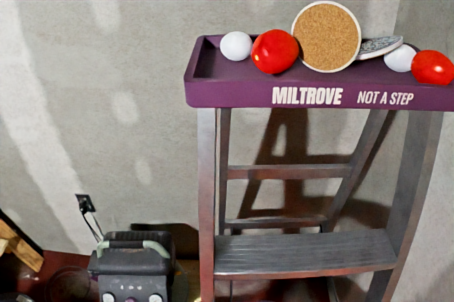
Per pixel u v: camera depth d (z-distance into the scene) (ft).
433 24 1.756
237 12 2.317
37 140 3.172
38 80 2.681
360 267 1.601
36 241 4.623
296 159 3.299
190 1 2.260
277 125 3.017
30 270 4.401
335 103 1.135
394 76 1.304
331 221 2.975
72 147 3.231
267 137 3.114
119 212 3.949
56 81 2.697
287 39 1.202
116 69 2.636
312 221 3.058
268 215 3.921
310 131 3.057
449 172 1.684
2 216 4.217
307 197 3.695
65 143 3.195
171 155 3.283
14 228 4.417
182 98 2.834
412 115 1.444
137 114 2.950
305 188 3.592
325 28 1.208
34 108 2.892
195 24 2.384
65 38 2.422
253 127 3.037
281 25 2.378
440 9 1.647
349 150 3.210
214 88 1.107
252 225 3.097
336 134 3.076
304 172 2.301
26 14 2.247
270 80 1.086
